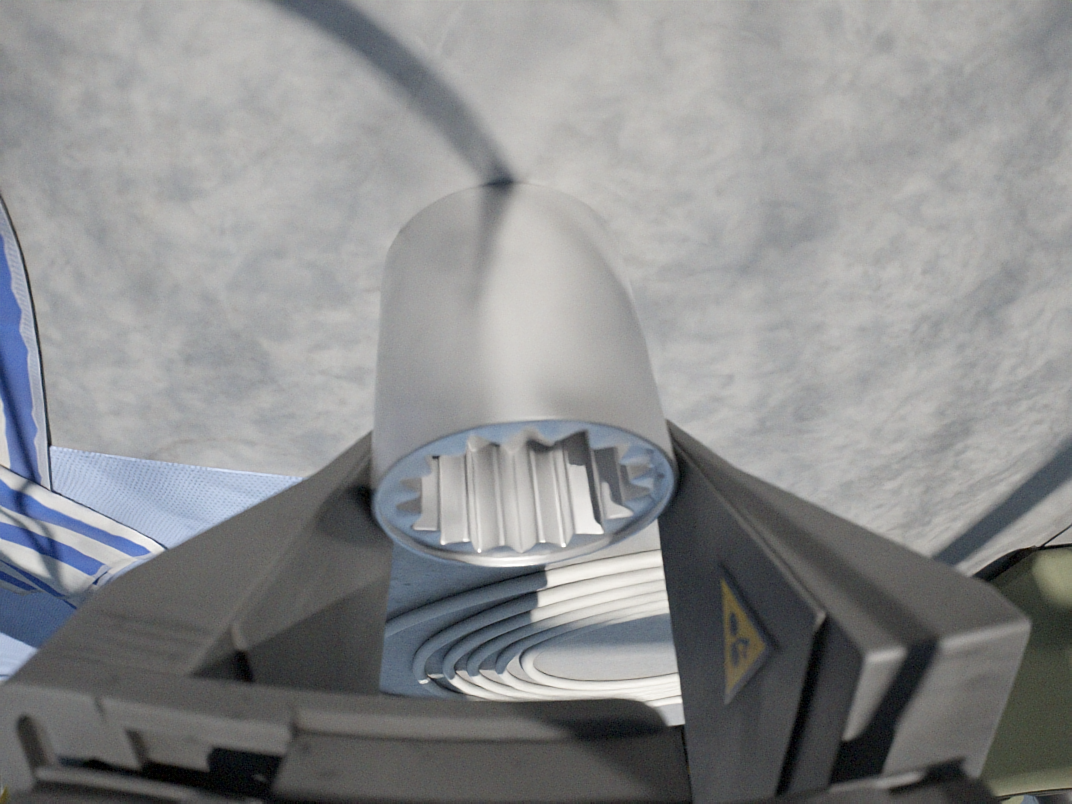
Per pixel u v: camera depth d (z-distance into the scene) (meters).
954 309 0.158
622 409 0.094
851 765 0.055
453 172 0.116
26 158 0.096
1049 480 0.265
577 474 0.127
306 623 0.076
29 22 0.079
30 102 0.089
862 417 0.194
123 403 0.154
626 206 0.125
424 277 0.109
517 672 0.379
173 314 0.133
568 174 0.118
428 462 0.097
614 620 0.299
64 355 0.137
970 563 0.344
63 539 0.202
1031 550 0.345
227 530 0.078
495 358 0.094
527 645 0.315
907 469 0.227
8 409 0.148
